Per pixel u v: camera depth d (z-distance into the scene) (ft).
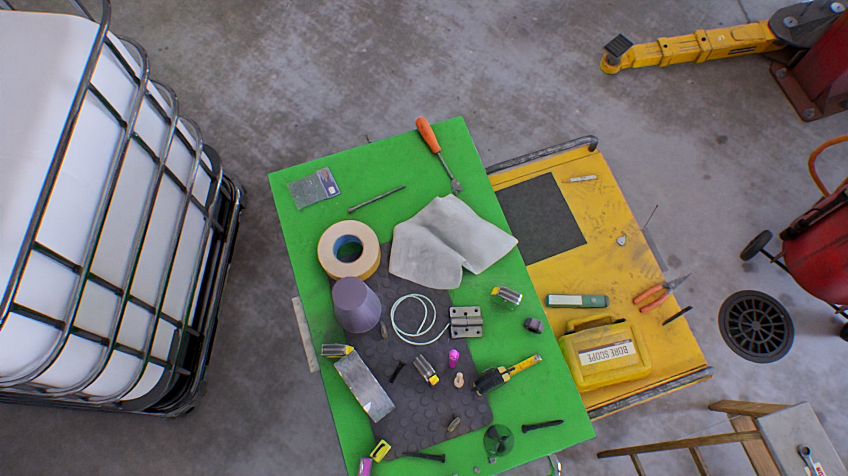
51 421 7.562
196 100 9.276
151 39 9.707
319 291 4.546
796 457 4.658
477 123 9.081
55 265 4.752
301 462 7.359
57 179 4.788
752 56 9.478
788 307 8.006
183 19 9.848
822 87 8.803
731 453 7.351
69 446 7.452
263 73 9.447
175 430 7.509
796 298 8.050
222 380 7.727
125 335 5.848
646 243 5.680
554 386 4.275
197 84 9.383
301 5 9.931
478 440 4.148
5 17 5.169
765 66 9.407
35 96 4.853
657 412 7.534
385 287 4.534
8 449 7.446
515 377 4.301
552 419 4.194
